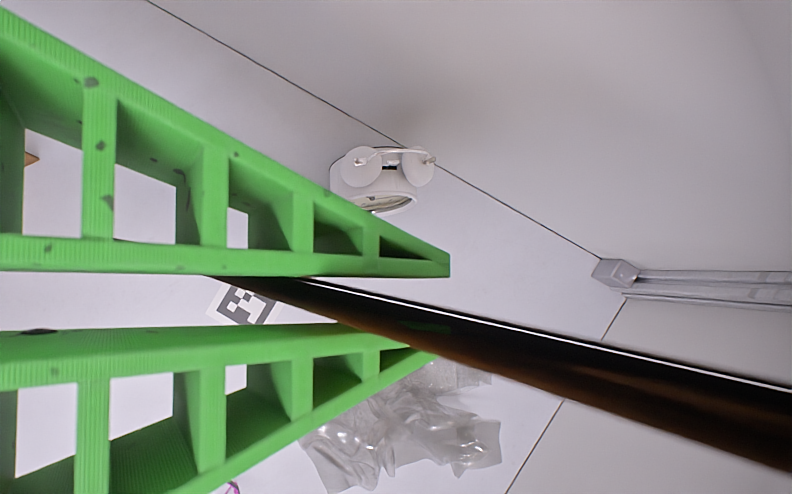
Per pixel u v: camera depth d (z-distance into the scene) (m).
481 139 0.369
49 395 0.481
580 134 0.298
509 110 0.314
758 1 0.172
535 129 0.319
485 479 0.474
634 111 0.255
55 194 0.471
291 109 0.462
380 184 0.362
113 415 0.480
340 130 0.461
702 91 0.220
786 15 0.171
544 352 0.060
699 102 0.227
